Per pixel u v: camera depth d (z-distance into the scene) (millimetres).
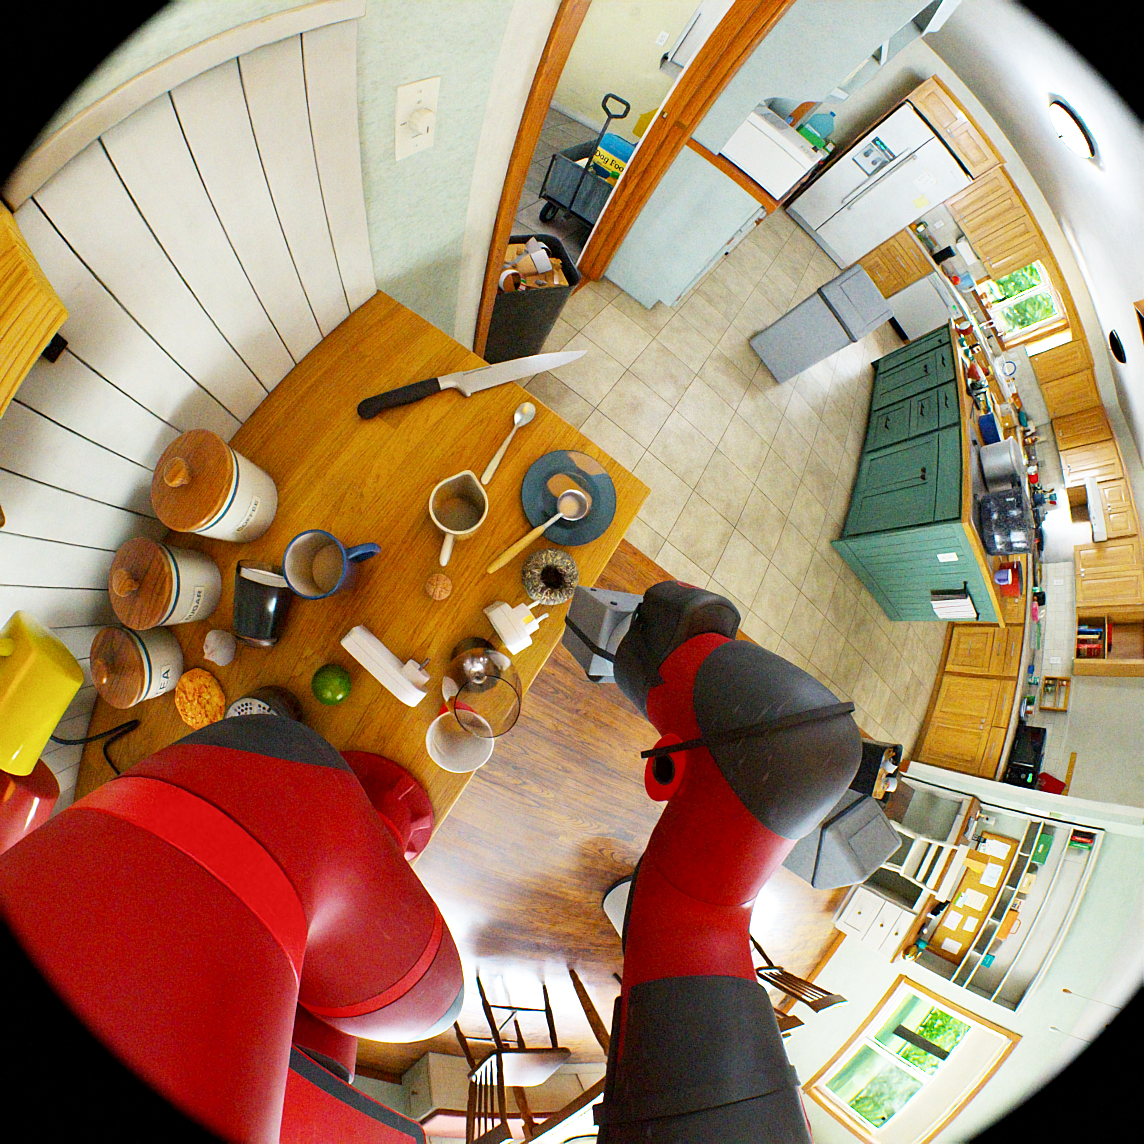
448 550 433
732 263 2184
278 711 356
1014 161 1008
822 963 1964
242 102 88
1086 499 2028
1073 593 1973
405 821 402
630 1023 93
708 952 130
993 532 1305
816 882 1123
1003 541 1268
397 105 217
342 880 127
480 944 1171
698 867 162
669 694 219
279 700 366
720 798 163
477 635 515
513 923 1245
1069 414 2297
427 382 504
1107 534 1618
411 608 486
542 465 560
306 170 207
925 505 1612
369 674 454
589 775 1465
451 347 537
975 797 1729
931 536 1558
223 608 381
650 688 237
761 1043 69
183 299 193
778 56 481
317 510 448
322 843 121
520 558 549
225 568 387
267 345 357
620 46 1199
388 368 498
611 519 590
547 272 1123
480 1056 981
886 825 1123
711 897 156
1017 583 1399
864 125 1745
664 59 1210
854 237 2509
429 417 517
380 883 151
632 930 158
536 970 1230
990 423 1567
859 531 1982
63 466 140
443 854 1202
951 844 1574
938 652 2787
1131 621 1257
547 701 1440
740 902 156
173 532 354
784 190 957
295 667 415
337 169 238
